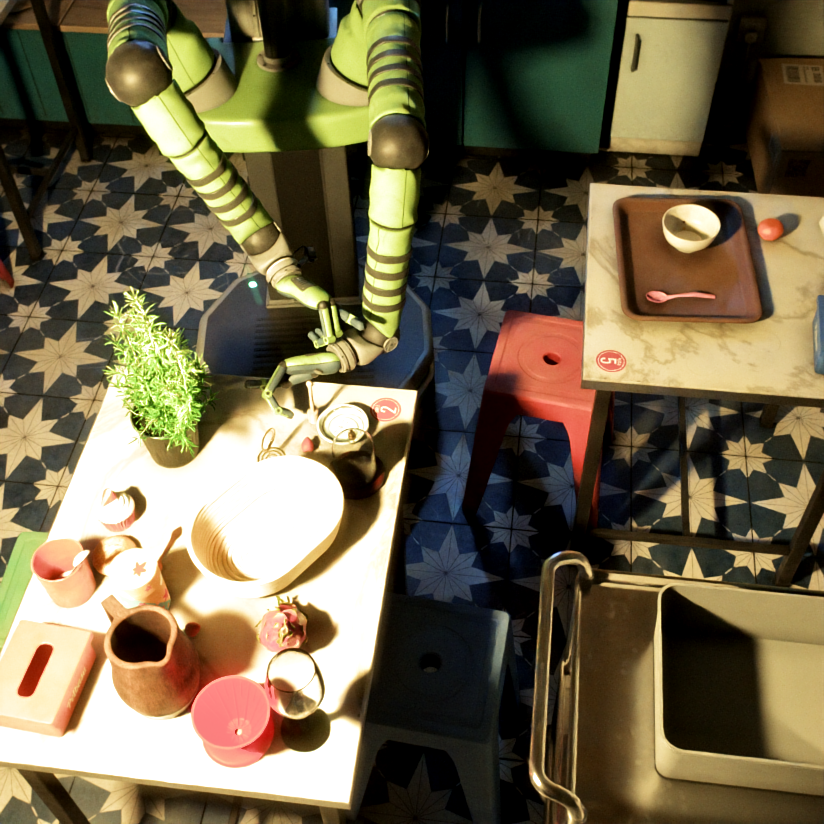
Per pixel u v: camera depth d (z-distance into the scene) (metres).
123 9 1.860
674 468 2.857
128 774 1.613
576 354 2.521
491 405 2.486
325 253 2.775
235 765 1.609
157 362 1.768
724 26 3.288
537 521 2.762
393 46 1.892
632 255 2.302
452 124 3.562
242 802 2.190
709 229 2.307
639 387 2.081
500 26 3.267
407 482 2.850
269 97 2.165
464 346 3.156
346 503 1.916
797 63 3.575
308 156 2.539
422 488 2.837
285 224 2.696
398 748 2.390
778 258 2.288
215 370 2.768
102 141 3.830
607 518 2.762
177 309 3.284
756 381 2.072
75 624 1.776
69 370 3.135
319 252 2.772
